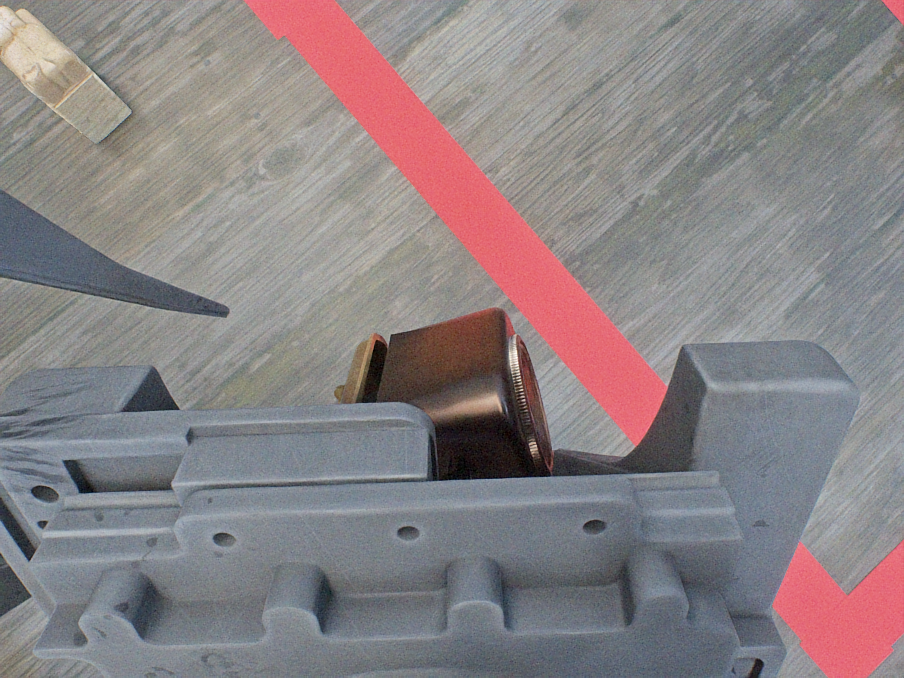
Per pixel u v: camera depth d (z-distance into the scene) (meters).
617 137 0.358
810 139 0.364
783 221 0.358
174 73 0.348
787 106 0.365
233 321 0.337
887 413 0.351
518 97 0.357
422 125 0.352
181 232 0.340
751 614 0.110
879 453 0.349
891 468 0.348
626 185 0.355
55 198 0.338
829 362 0.085
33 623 0.318
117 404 0.083
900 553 0.344
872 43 0.371
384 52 0.355
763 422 0.085
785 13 0.370
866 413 0.350
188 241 0.340
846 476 0.346
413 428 0.078
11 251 0.110
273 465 0.074
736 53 0.366
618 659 0.074
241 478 0.072
